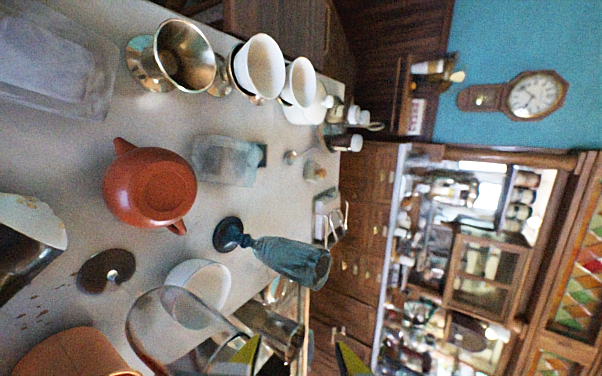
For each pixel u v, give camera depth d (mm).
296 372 1064
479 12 1817
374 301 2213
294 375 1064
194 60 281
